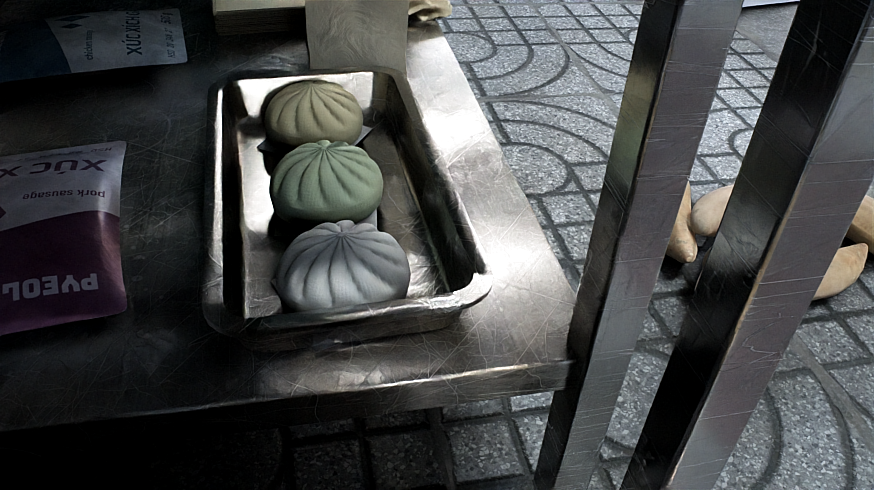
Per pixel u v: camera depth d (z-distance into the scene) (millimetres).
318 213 505
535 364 443
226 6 796
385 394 429
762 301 266
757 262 256
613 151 367
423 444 627
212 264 438
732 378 295
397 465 609
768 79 1253
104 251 464
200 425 413
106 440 405
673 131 333
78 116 646
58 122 636
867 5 194
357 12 663
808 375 712
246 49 772
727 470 620
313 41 671
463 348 449
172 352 434
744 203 261
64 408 397
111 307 434
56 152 562
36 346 431
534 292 493
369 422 643
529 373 445
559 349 453
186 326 451
